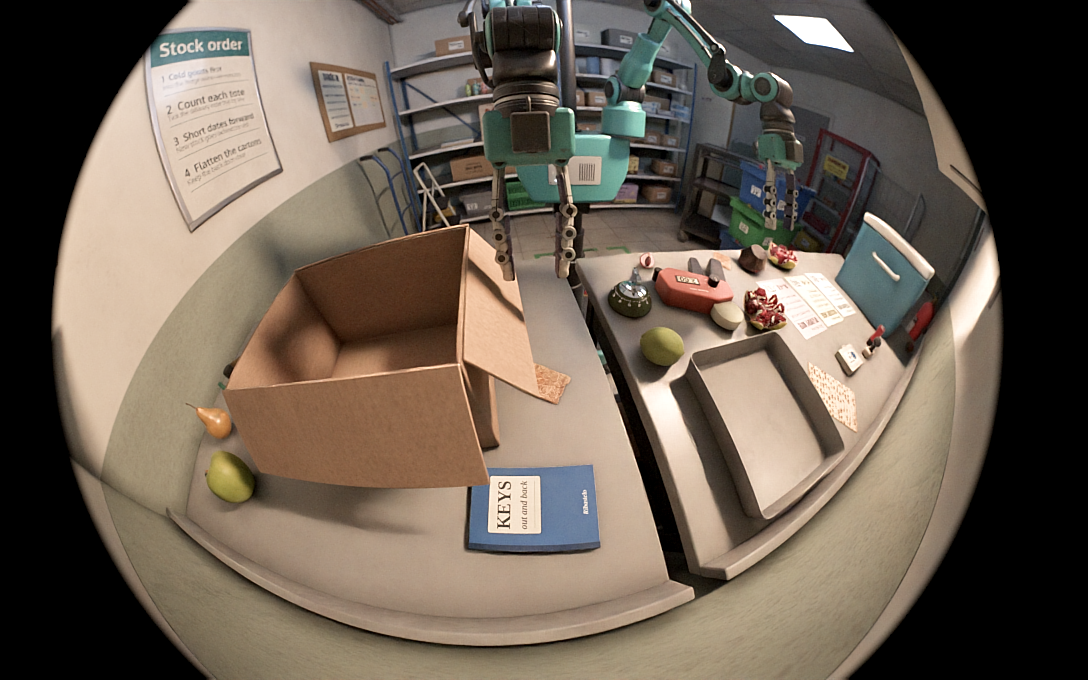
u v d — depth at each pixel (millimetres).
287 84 491
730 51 1426
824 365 337
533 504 265
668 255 612
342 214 1179
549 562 223
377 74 1310
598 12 1345
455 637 127
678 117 2004
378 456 195
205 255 364
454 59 1508
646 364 398
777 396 318
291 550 195
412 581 202
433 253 366
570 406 362
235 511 205
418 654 104
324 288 367
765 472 244
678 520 251
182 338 288
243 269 533
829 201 1471
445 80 1875
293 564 180
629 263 590
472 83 1767
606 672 72
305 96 642
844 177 1127
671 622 119
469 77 1898
